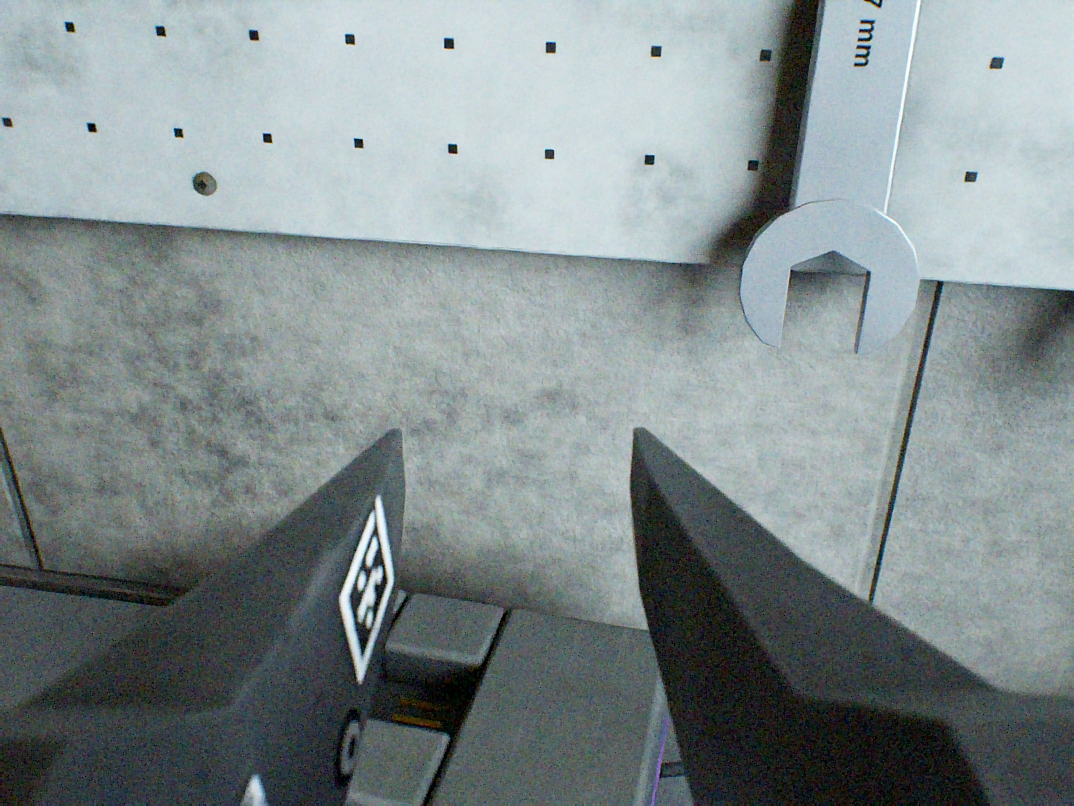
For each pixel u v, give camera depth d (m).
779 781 0.078
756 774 0.083
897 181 0.336
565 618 0.397
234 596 0.085
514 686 0.361
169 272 0.429
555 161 0.354
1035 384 0.382
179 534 0.503
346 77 0.354
